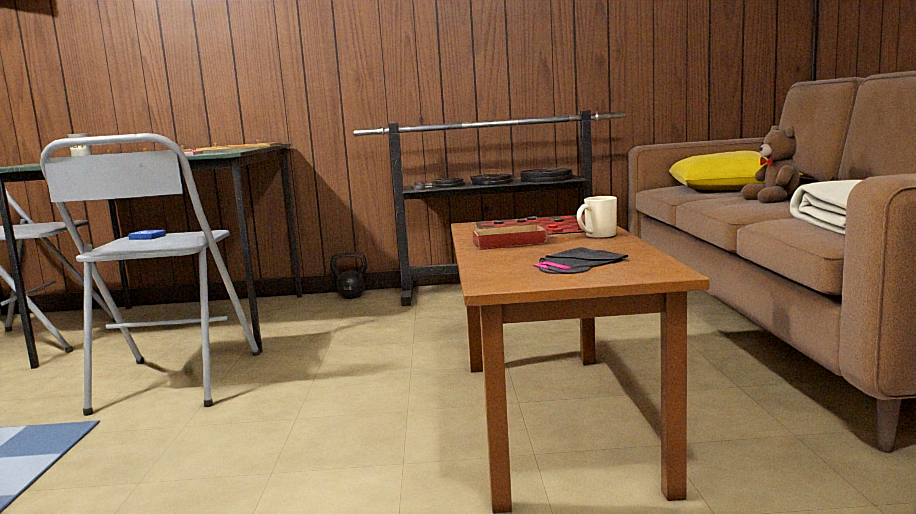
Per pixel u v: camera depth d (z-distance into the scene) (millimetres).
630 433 1718
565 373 2136
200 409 2045
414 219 3320
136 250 2081
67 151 3214
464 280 1403
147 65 3148
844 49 2985
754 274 2019
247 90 3181
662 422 1409
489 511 1420
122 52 3134
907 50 2594
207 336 2083
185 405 2082
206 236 2113
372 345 2527
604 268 1426
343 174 3268
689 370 2095
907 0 2575
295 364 2379
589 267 1435
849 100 2558
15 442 1887
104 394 2216
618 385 2018
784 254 1770
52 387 2311
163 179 1944
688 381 2013
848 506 1356
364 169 3266
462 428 1806
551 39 3172
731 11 3168
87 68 3144
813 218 1887
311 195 3284
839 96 2587
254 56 3152
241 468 1670
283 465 1671
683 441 1389
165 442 1840
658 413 1818
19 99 3163
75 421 2017
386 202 3300
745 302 2089
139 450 1803
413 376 2195
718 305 2737
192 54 3144
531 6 3141
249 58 3154
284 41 3143
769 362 2116
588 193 3075
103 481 1651
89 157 1917
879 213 1408
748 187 2364
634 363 2181
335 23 3133
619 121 3253
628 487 1475
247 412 2000
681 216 2501
